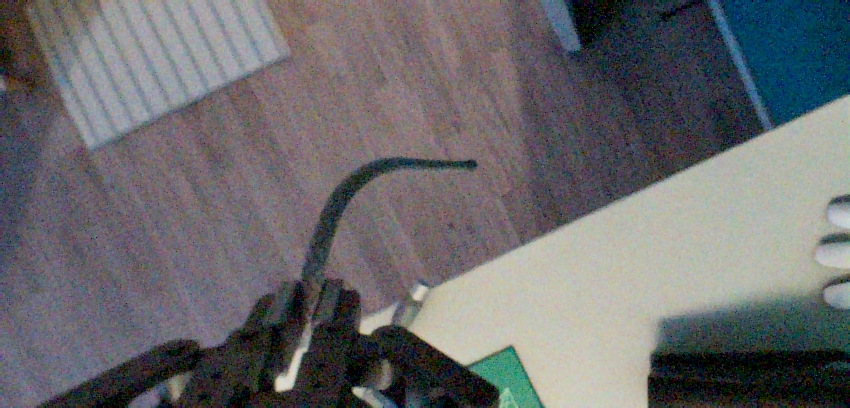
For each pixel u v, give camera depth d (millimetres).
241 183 1362
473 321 368
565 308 369
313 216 1371
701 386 327
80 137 1345
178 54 1332
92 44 1326
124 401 146
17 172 1347
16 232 1356
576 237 366
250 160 1359
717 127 1380
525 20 1353
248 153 1357
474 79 1359
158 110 1339
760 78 1265
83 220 1358
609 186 1383
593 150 1377
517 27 1353
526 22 1353
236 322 1383
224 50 1335
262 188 1364
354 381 185
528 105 1366
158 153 1352
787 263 370
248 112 1351
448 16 1348
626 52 1363
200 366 151
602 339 371
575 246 366
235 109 1350
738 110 1379
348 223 1374
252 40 1335
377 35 1347
